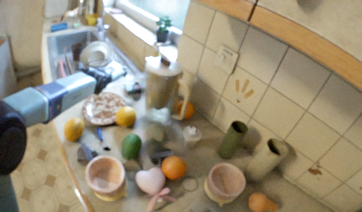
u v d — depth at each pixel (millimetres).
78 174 365
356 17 149
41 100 181
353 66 167
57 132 418
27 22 1003
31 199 548
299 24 190
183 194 477
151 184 419
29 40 1145
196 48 703
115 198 372
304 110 536
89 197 334
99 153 457
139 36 923
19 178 570
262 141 669
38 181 694
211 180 484
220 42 630
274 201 553
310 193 615
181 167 483
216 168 535
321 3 166
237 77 639
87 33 1086
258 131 664
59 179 838
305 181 612
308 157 576
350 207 522
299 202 573
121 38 1070
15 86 925
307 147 567
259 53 561
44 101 188
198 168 575
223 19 591
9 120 94
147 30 1026
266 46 539
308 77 497
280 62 533
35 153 829
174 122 707
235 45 600
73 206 759
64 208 701
